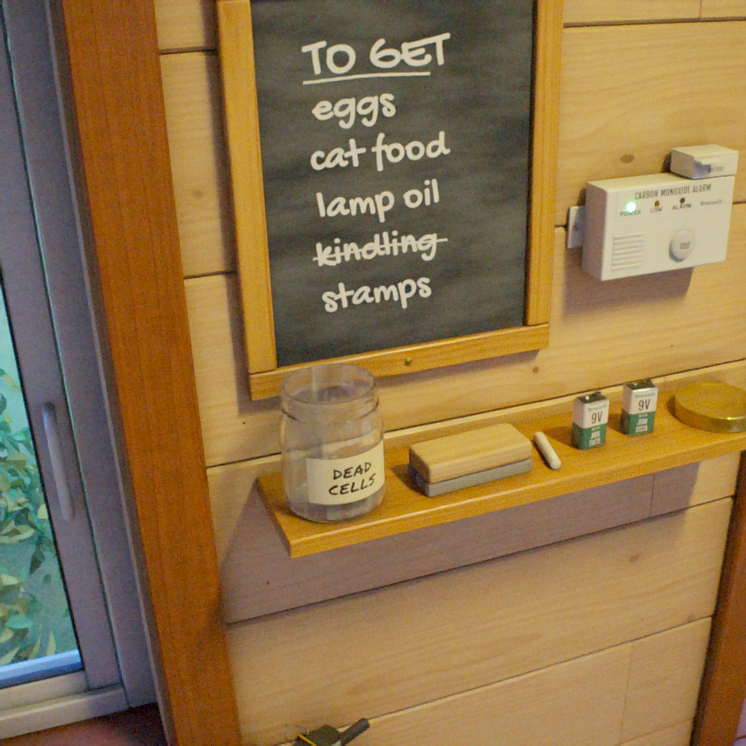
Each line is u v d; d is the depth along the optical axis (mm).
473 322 815
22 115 715
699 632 1102
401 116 721
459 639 969
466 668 989
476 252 789
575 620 1018
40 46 699
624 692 1098
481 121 744
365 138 718
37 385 815
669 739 1168
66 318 787
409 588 918
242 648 878
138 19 620
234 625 867
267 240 723
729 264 898
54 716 940
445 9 699
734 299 917
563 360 874
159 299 702
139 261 685
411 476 797
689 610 1079
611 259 802
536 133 758
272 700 916
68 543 885
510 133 757
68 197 750
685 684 1134
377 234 752
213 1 649
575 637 1029
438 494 771
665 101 804
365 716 967
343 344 780
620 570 1011
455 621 957
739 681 1141
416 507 758
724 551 1059
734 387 899
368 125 714
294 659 905
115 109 638
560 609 1003
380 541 884
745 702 1277
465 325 813
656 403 907
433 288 788
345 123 708
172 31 648
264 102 681
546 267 811
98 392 823
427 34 702
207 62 665
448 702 1001
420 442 855
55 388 822
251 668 891
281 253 731
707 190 808
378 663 944
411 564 908
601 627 1037
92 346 805
